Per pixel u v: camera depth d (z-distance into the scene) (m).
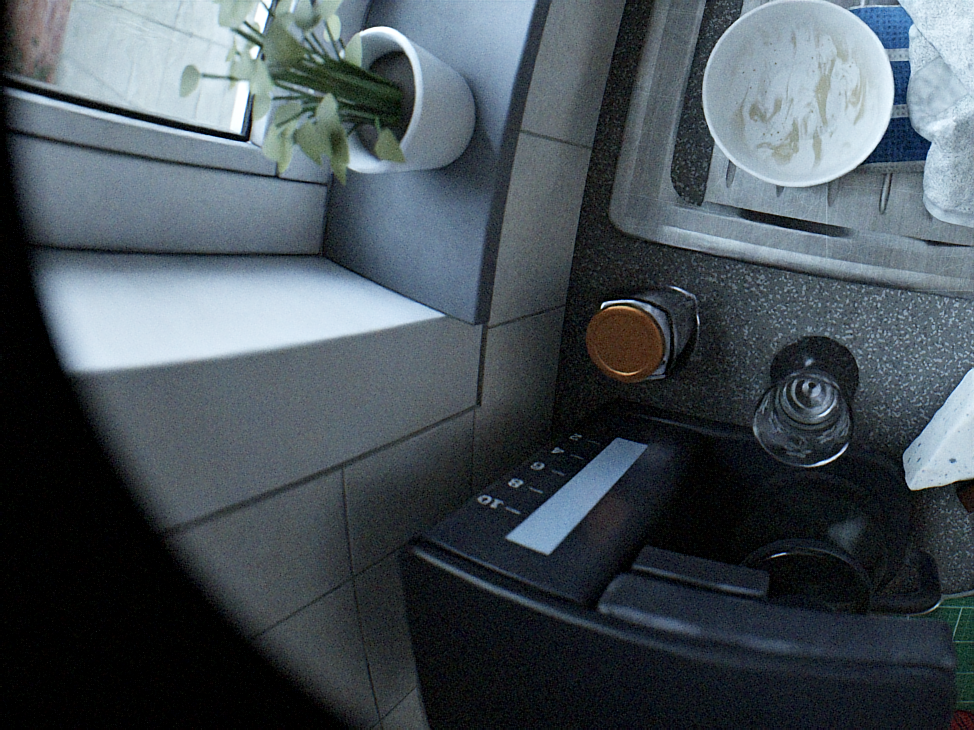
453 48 0.381
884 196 0.541
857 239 0.530
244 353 0.170
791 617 0.218
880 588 0.422
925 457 0.435
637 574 0.241
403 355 0.292
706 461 0.456
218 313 0.188
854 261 0.526
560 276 0.508
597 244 0.536
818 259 0.526
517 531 0.238
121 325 0.123
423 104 0.300
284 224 0.312
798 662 0.182
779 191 0.546
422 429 0.303
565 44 0.475
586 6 0.502
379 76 0.304
